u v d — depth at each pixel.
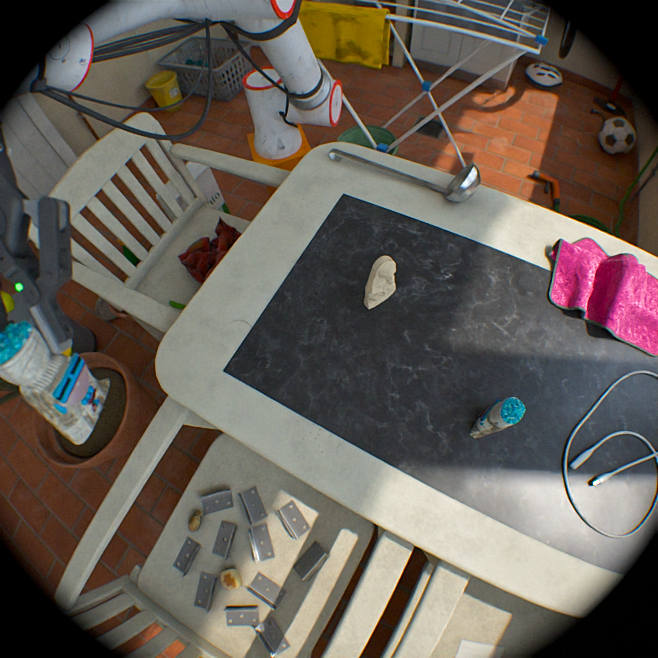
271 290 0.642
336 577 0.692
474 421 0.514
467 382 0.540
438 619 0.471
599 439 0.483
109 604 0.602
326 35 0.884
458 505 0.468
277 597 0.680
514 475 0.476
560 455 0.480
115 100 1.972
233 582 0.676
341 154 0.754
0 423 1.338
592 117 1.887
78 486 1.210
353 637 0.470
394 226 0.681
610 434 0.480
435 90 2.055
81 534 1.133
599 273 0.580
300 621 0.658
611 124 1.597
